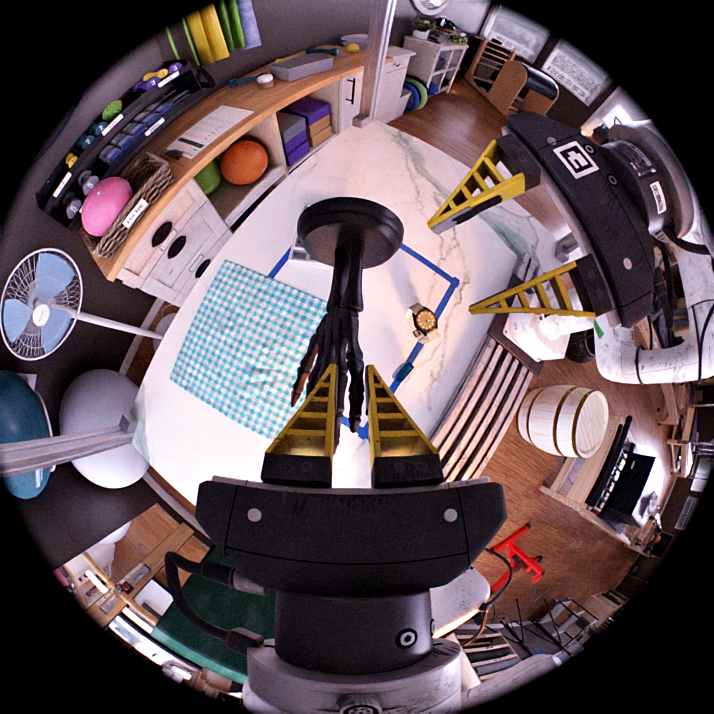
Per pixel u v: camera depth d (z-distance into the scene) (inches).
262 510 3.18
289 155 36.62
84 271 24.76
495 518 3.06
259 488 3.51
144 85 8.56
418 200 22.25
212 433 19.13
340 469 19.56
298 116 31.08
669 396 45.18
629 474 31.97
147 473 47.03
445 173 22.93
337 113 35.10
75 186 13.19
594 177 2.51
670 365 4.99
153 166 19.34
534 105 58.93
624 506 27.45
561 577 50.16
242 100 22.12
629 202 2.13
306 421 4.91
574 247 20.77
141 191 16.66
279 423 19.57
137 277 24.49
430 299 21.30
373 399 5.26
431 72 44.96
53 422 25.19
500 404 20.21
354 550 2.81
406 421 4.87
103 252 16.92
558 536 52.14
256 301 20.34
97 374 31.07
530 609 47.93
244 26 9.74
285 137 31.92
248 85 22.67
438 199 22.43
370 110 20.77
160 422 18.80
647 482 24.35
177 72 10.28
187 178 21.13
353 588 2.36
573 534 52.42
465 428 19.31
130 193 16.63
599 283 3.14
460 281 21.66
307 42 23.06
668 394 45.57
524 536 51.73
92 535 17.67
